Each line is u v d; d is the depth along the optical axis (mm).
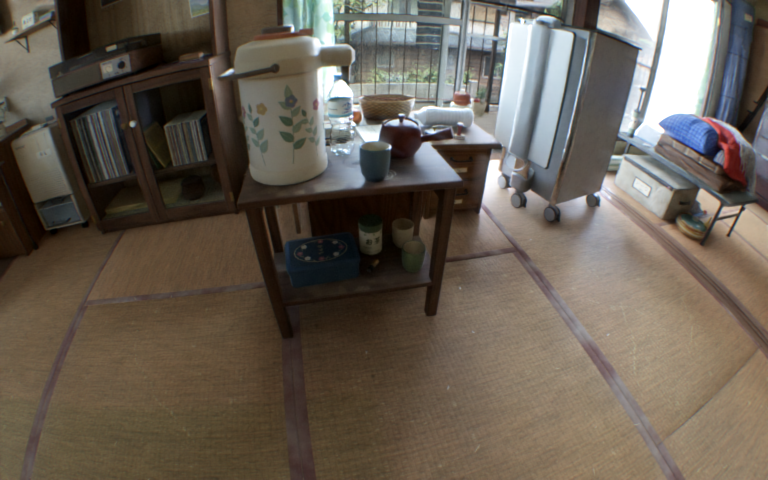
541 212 1546
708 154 1277
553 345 915
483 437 693
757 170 1994
